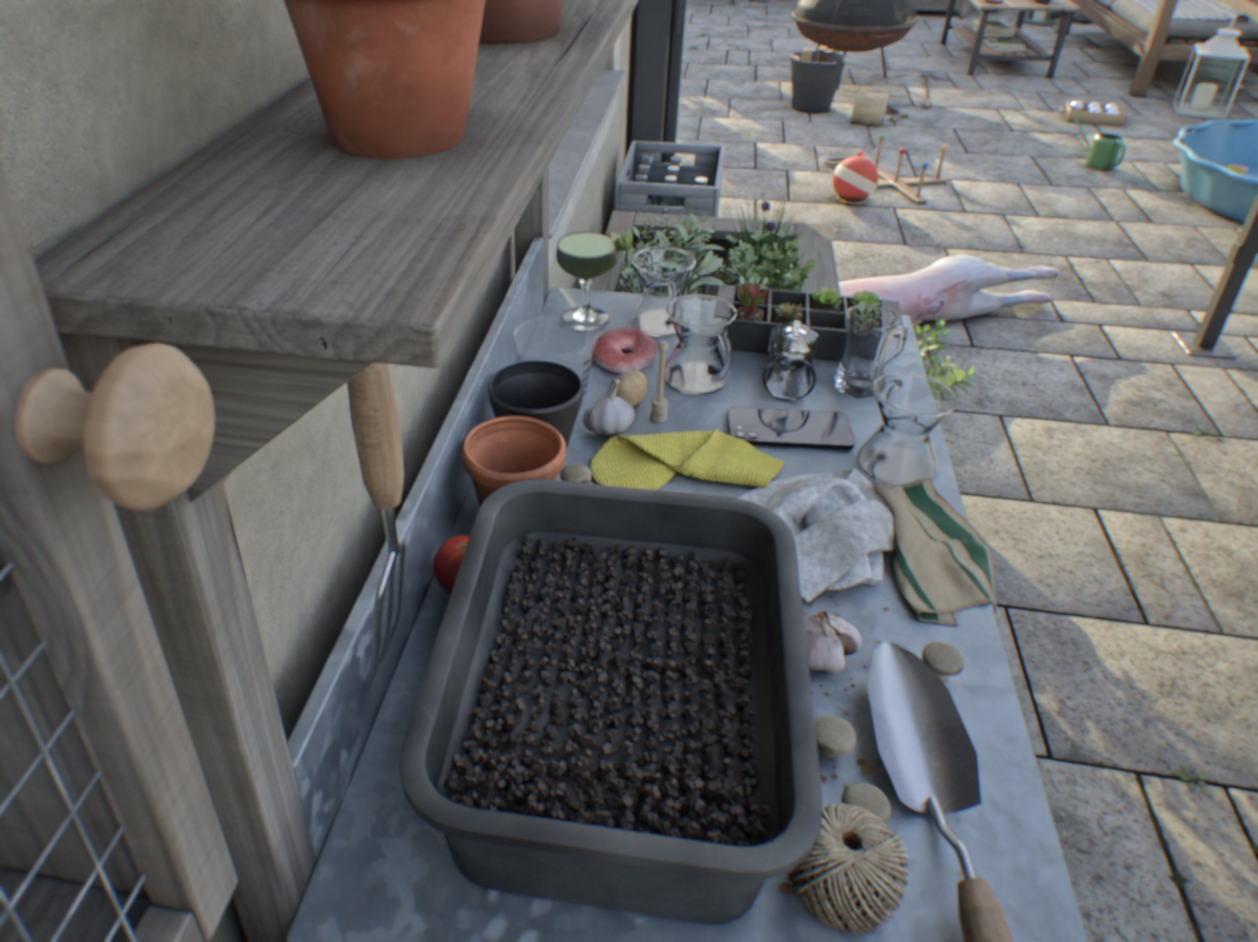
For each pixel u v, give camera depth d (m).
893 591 0.922
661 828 0.626
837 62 5.220
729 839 0.631
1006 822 0.717
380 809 0.733
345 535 0.857
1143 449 2.574
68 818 0.239
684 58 6.292
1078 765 1.754
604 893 0.644
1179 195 4.124
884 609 0.902
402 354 0.361
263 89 0.621
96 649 0.222
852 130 4.949
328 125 0.519
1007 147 4.692
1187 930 1.501
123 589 0.230
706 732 0.700
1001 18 7.211
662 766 0.683
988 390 2.831
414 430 1.037
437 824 0.595
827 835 0.644
